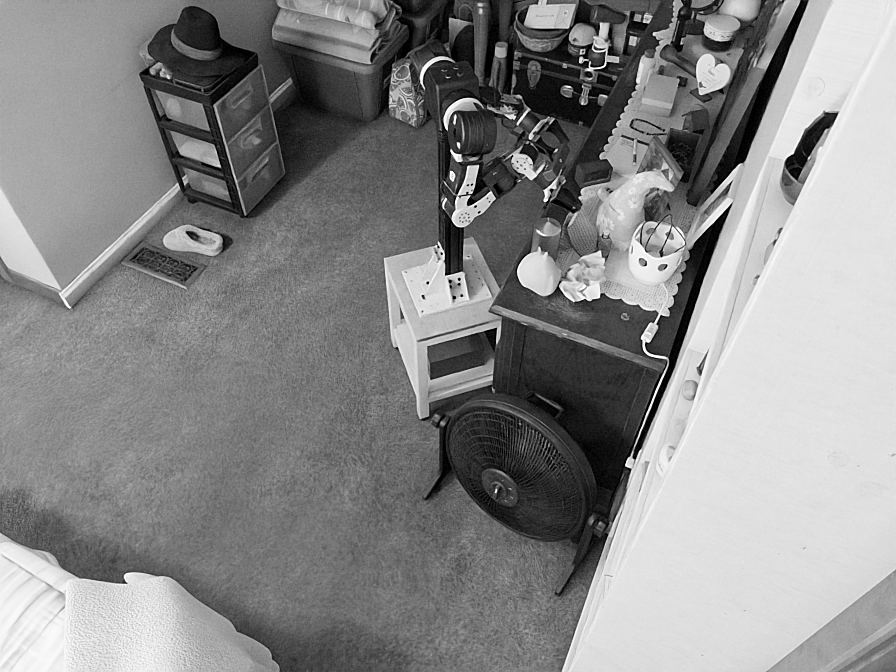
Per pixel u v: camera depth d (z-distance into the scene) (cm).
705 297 153.3
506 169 184.1
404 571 224.5
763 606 96.9
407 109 363.0
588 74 347.3
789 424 70.0
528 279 187.2
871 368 60.8
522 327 193.9
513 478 201.1
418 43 379.1
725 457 77.9
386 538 231.2
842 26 97.3
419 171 345.8
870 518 74.5
